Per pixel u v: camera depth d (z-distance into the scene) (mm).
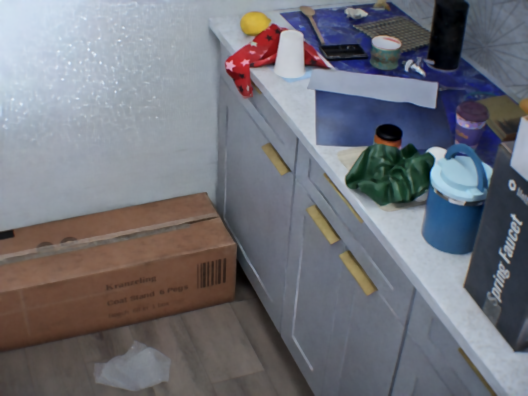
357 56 2356
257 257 2644
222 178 2838
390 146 1838
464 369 1532
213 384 2514
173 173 2869
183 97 2712
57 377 2506
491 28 2284
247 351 2637
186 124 2775
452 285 1569
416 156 1808
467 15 2249
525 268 1348
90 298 2590
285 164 2245
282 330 2513
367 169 1833
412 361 1723
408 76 2288
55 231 2694
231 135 2679
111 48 2519
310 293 2253
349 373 2083
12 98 2489
